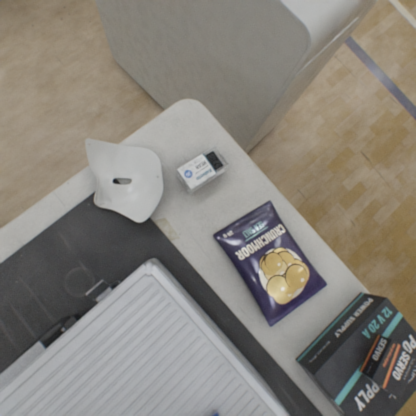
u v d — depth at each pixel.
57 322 0.469
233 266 0.559
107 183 0.532
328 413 0.536
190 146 0.589
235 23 0.636
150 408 0.361
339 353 0.483
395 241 1.432
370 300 0.537
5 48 1.325
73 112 1.318
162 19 0.832
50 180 1.252
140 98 1.375
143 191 0.548
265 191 0.595
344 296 0.579
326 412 0.536
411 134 1.555
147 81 1.267
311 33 0.523
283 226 0.567
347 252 1.386
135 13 0.919
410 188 1.496
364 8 0.654
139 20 0.933
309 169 1.434
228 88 0.842
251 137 0.953
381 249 1.414
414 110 1.584
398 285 1.394
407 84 1.610
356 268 1.379
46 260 0.510
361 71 1.581
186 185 0.547
